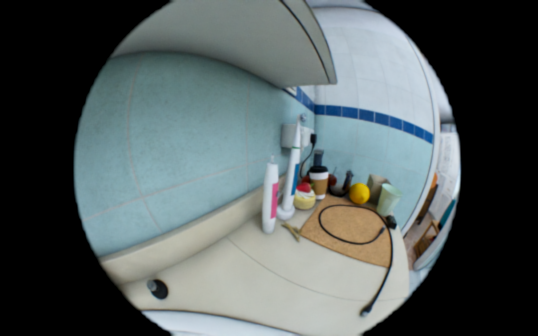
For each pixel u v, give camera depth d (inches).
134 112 2.07
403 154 11.47
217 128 6.27
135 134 2.46
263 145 10.35
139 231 2.65
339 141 21.23
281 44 3.29
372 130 15.75
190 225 5.40
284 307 2.55
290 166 9.12
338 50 12.77
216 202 7.37
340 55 13.27
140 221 2.85
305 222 9.80
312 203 11.53
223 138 6.82
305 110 17.43
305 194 11.47
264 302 2.94
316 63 4.58
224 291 3.34
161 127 3.56
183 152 4.89
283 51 3.92
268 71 6.55
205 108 5.22
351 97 16.51
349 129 19.10
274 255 6.45
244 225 9.34
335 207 11.48
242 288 3.79
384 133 13.98
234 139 7.56
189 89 4.03
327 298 2.57
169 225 4.46
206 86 4.73
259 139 9.70
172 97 3.48
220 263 5.33
